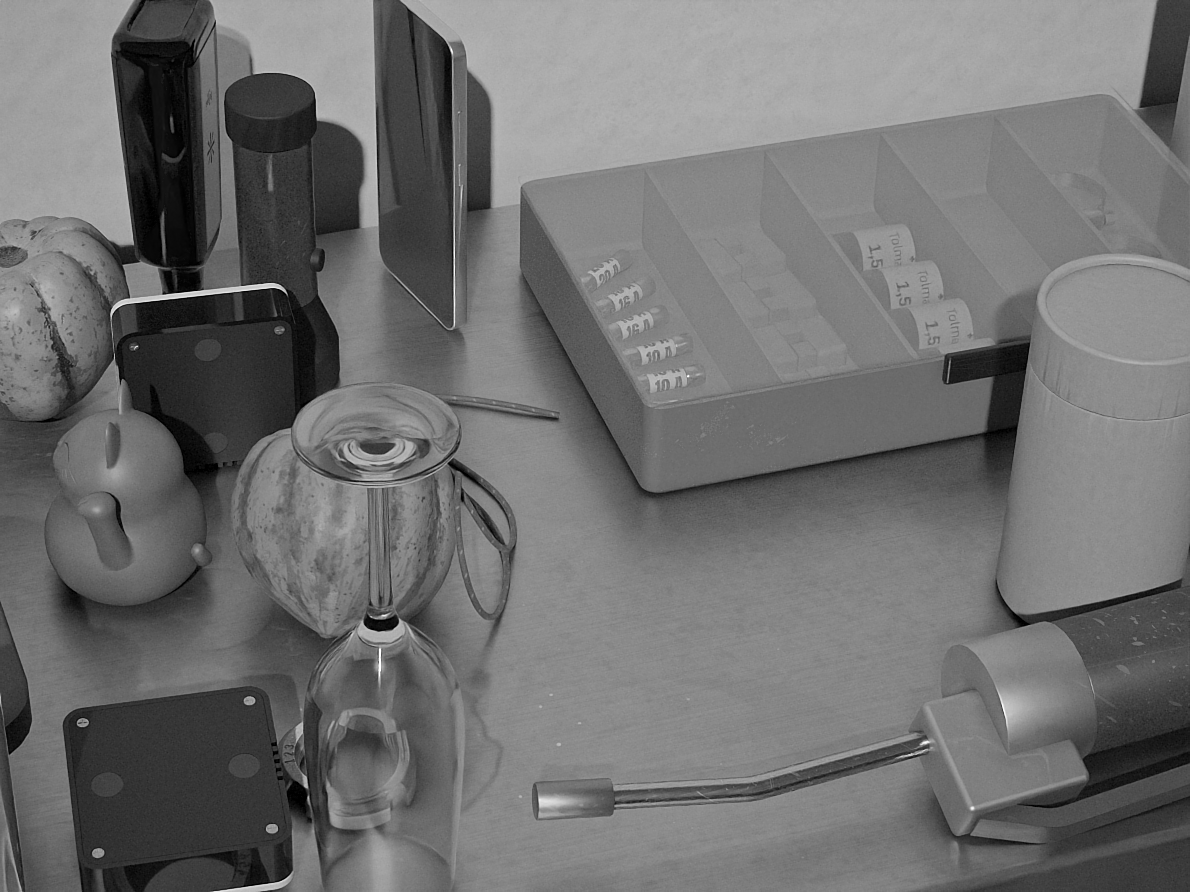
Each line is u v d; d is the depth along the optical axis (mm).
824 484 1290
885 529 1265
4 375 1254
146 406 1256
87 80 1372
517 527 1259
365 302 1398
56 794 1116
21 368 1252
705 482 1283
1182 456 1149
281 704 1162
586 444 1310
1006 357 1289
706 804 1122
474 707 1163
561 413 1328
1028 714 1101
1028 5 1529
